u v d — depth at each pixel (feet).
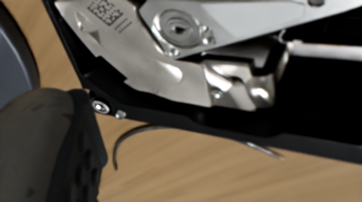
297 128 0.449
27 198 0.201
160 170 0.779
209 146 0.667
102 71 0.543
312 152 0.453
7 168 0.216
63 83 0.718
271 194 0.686
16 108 0.237
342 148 0.432
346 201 0.622
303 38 0.414
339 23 0.412
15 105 0.239
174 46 0.432
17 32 0.658
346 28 0.407
